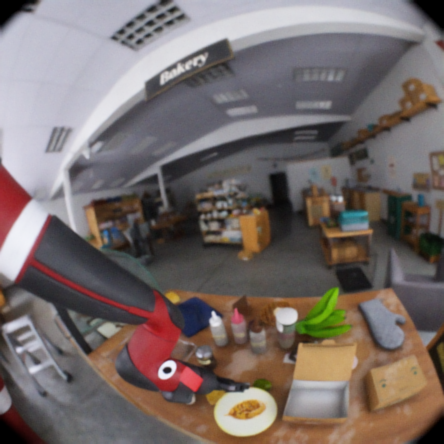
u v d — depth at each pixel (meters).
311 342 0.506
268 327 0.658
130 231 4.155
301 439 0.168
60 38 0.657
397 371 0.185
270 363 0.470
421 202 1.611
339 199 2.691
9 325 0.659
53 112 1.857
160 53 1.713
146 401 0.345
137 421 0.644
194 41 1.491
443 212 1.176
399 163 2.333
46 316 1.959
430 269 1.230
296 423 0.223
